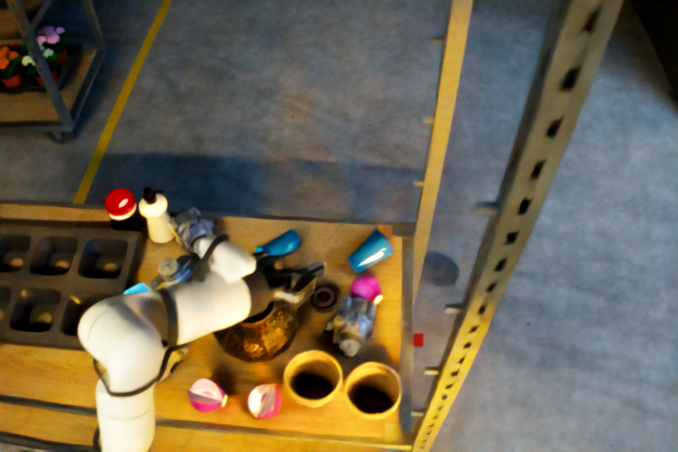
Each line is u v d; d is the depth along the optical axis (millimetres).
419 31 3039
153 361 647
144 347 629
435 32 3032
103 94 2820
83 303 1366
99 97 2808
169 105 2749
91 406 1228
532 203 523
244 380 1261
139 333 630
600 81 2783
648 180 2393
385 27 3066
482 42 2976
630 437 1752
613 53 2919
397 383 1153
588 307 2045
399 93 2748
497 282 635
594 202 2331
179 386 1255
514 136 2564
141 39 3080
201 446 1547
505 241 573
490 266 610
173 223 1424
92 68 2672
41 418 1594
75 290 1342
